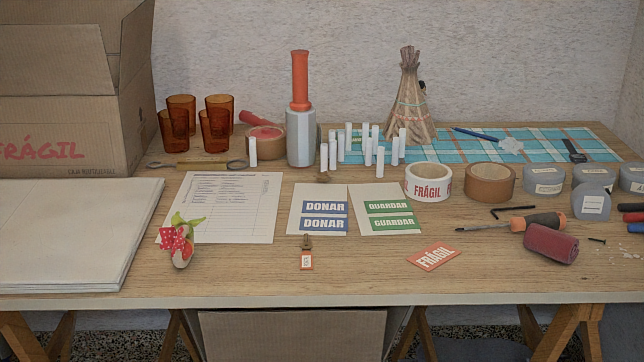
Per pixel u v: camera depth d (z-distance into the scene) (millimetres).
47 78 1262
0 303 1009
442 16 1595
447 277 1057
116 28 1550
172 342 1744
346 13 1587
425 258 1105
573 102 1702
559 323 1137
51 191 1289
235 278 1054
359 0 1574
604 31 1621
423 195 1288
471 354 1825
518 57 1645
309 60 1637
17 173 1362
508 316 2005
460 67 1653
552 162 1466
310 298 1018
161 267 1083
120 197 1266
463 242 1155
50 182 1326
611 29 1619
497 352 1816
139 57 1437
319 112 1698
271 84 1662
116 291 1020
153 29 1594
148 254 1119
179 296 1012
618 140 1583
